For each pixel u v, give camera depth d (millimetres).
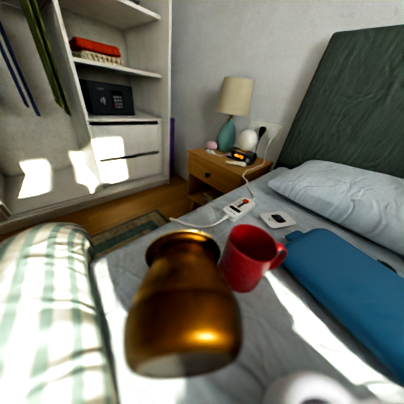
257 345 222
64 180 1325
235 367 201
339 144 715
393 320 220
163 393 177
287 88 846
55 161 1425
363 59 592
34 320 155
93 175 1450
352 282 262
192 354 126
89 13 1077
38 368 132
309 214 509
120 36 1319
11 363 129
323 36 693
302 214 504
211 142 1029
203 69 1172
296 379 145
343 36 611
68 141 1420
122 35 1324
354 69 615
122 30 1309
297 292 292
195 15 1079
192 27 1124
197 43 1137
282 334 236
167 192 1526
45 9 827
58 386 129
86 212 1169
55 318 163
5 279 173
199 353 126
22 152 1255
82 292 200
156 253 224
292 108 860
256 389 188
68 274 207
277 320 250
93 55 948
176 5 1157
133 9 921
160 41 1069
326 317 263
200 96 1272
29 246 218
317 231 364
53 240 245
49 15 818
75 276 211
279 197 577
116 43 1323
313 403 146
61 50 872
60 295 182
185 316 129
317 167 565
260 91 945
